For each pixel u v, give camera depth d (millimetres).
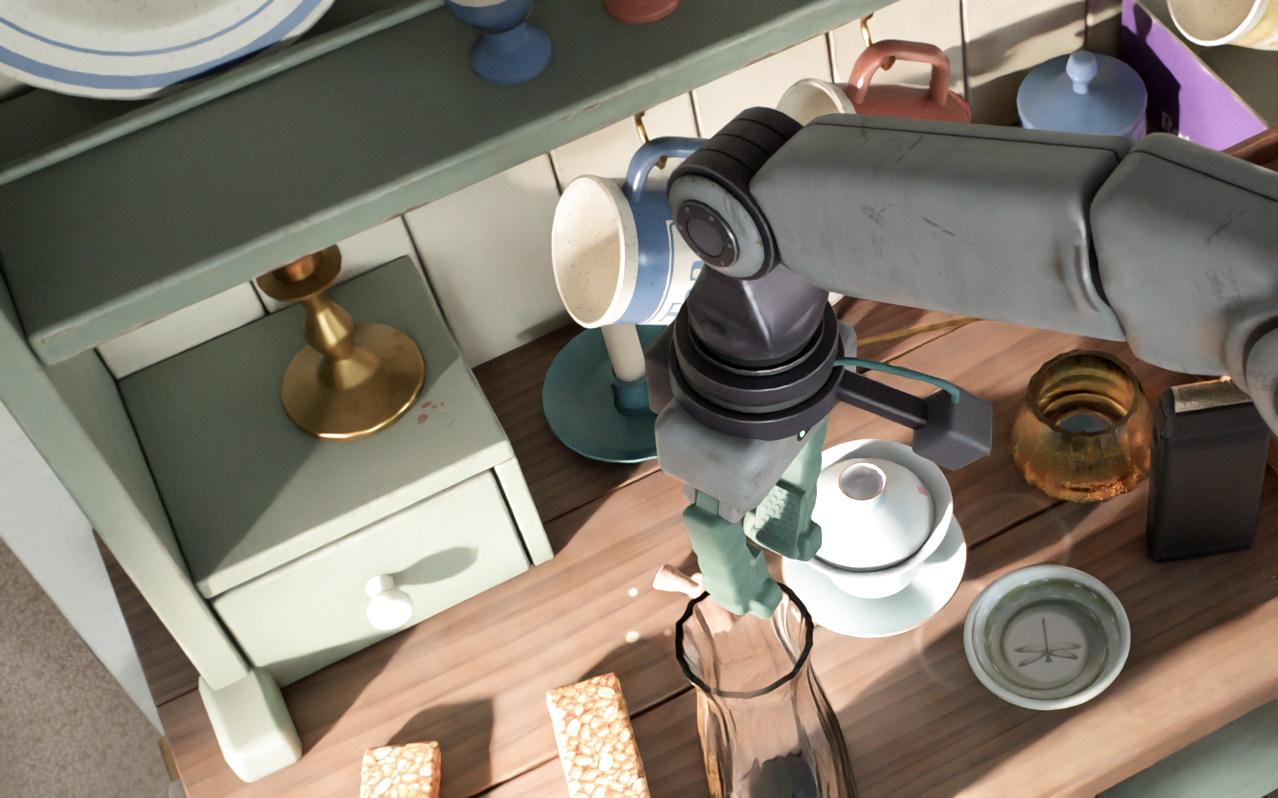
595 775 1089
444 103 950
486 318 1257
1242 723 1189
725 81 1209
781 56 1217
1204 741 1180
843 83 1063
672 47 960
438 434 1101
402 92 957
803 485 845
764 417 734
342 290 1170
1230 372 558
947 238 603
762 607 843
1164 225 540
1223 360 561
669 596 1171
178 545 1073
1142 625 1133
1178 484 1085
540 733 1125
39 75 931
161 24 947
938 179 592
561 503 1217
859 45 1243
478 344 1271
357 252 1164
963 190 586
